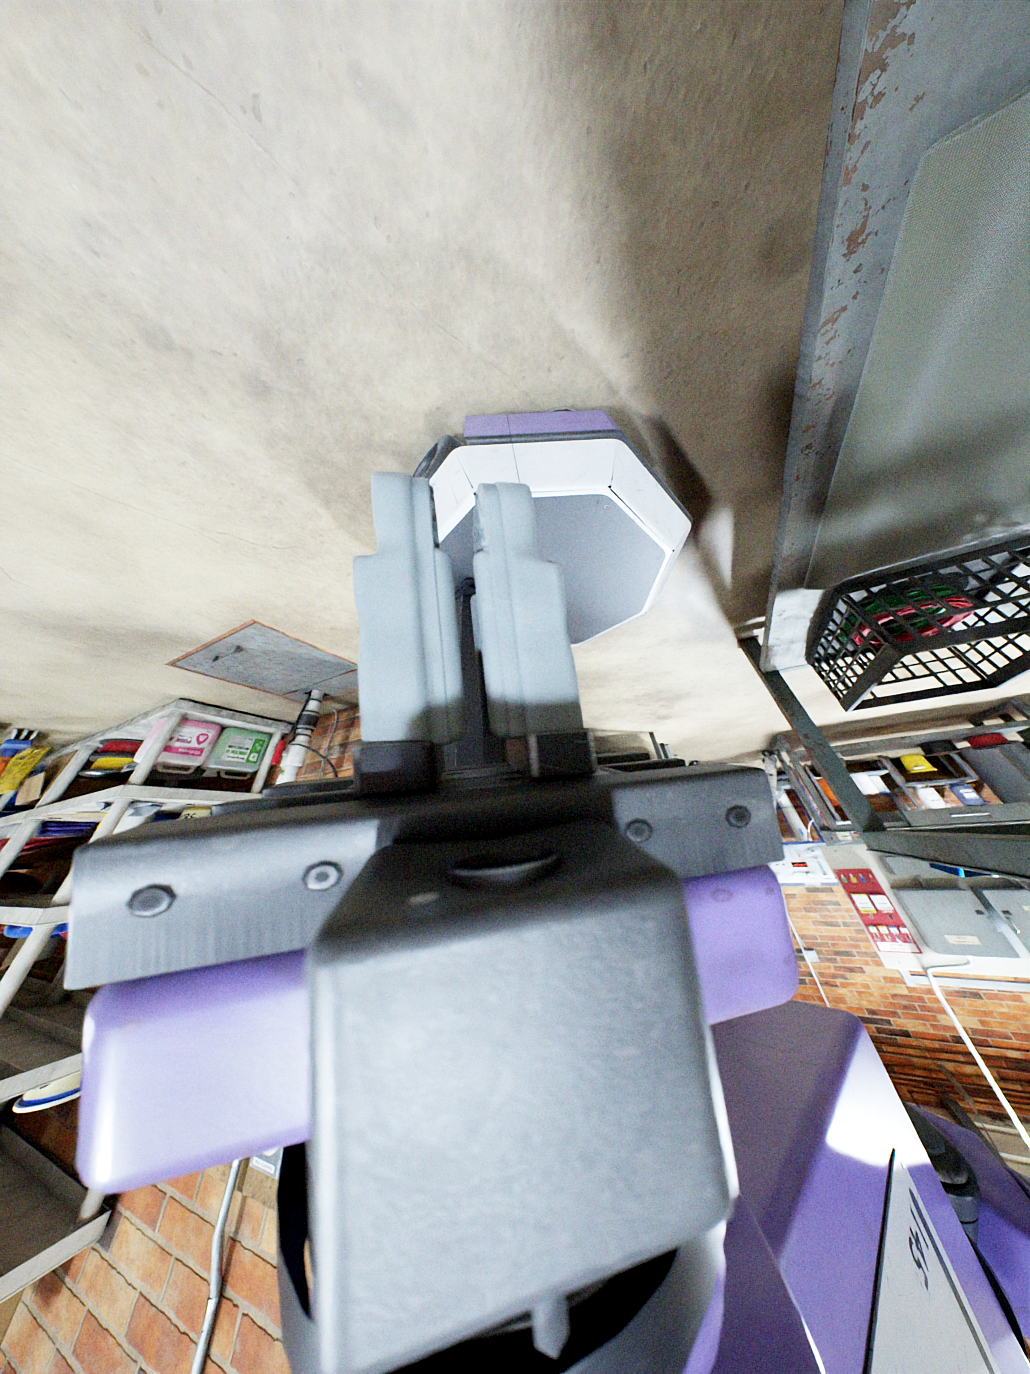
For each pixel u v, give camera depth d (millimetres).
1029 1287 242
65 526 658
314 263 384
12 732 1541
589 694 1603
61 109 297
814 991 3394
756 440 590
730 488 670
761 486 671
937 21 215
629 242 384
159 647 1044
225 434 532
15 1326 825
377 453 571
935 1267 192
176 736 1367
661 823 54
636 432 566
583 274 403
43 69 282
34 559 723
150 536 689
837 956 3443
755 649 1184
